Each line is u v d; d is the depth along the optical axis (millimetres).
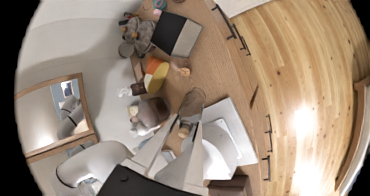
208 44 269
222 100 271
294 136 747
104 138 325
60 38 184
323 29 380
